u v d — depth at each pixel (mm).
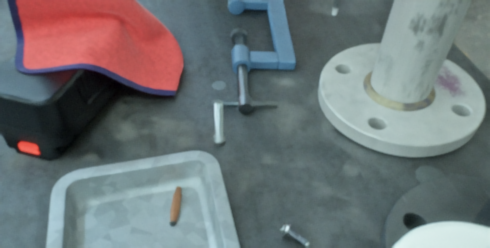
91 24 479
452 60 563
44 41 458
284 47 556
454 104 480
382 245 376
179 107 500
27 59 436
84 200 406
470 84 502
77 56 437
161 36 525
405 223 398
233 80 534
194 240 383
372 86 489
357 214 408
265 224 399
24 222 399
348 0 659
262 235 391
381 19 626
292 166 444
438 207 391
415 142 442
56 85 410
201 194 414
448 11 397
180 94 515
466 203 395
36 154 444
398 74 451
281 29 582
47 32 467
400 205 391
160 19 620
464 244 167
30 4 437
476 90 495
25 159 447
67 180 393
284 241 388
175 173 416
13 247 383
